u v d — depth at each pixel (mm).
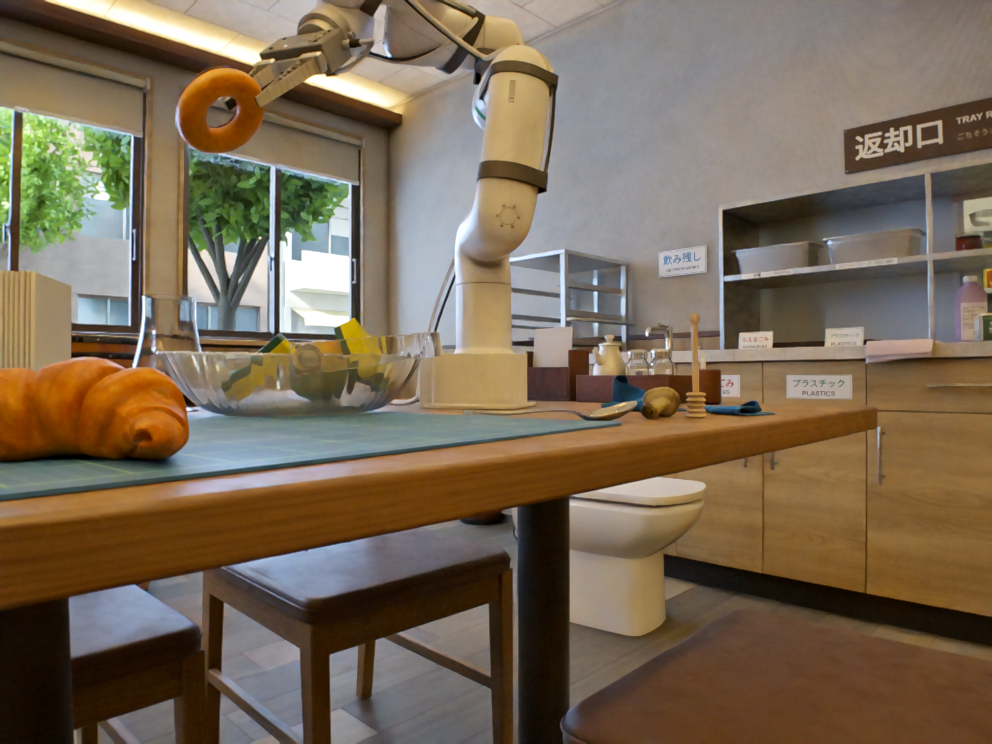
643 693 665
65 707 513
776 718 602
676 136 2996
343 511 296
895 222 2526
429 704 1532
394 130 4490
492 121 836
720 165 2847
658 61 3059
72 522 220
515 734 1398
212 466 315
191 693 847
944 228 2408
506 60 837
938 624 1874
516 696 1570
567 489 409
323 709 964
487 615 2116
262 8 3244
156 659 807
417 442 429
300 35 853
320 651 963
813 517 2076
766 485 2184
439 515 336
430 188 4219
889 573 1918
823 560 2052
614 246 3236
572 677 1668
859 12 2441
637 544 1887
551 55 3516
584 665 1738
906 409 1892
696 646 782
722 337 2663
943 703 616
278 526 274
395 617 1063
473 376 899
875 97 2408
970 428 1777
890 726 578
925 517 1853
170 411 327
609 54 3253
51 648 501
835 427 763
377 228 4470
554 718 930
